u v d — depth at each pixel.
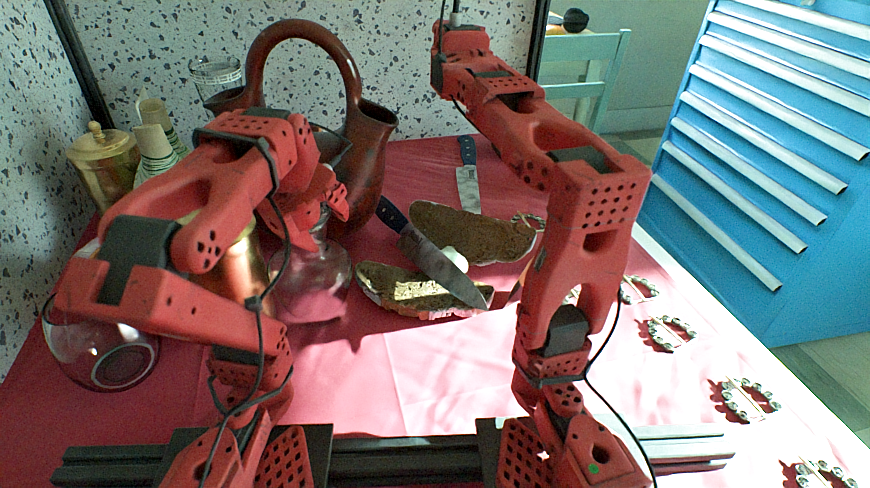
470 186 0.783
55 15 0.653
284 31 0.502
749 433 0.438
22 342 0.504
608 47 1.409
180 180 0.258
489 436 0.394
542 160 0.276
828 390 1.396
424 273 0.591
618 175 0.250
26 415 0.438
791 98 1.306
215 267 0.440
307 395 0.463
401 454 0.391
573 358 0.341
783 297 1.385
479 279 0.605
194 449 0.305
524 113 0.355
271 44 0.513
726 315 0.565
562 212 0.261
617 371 0.493
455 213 0.627
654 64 2.639
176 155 0.563
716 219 1.627
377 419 0.444
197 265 0.218
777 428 0.443
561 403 0.340
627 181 0.252
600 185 0.248
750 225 1.489
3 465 0.399
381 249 0.650
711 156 1.621
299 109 0.840
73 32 0.679
